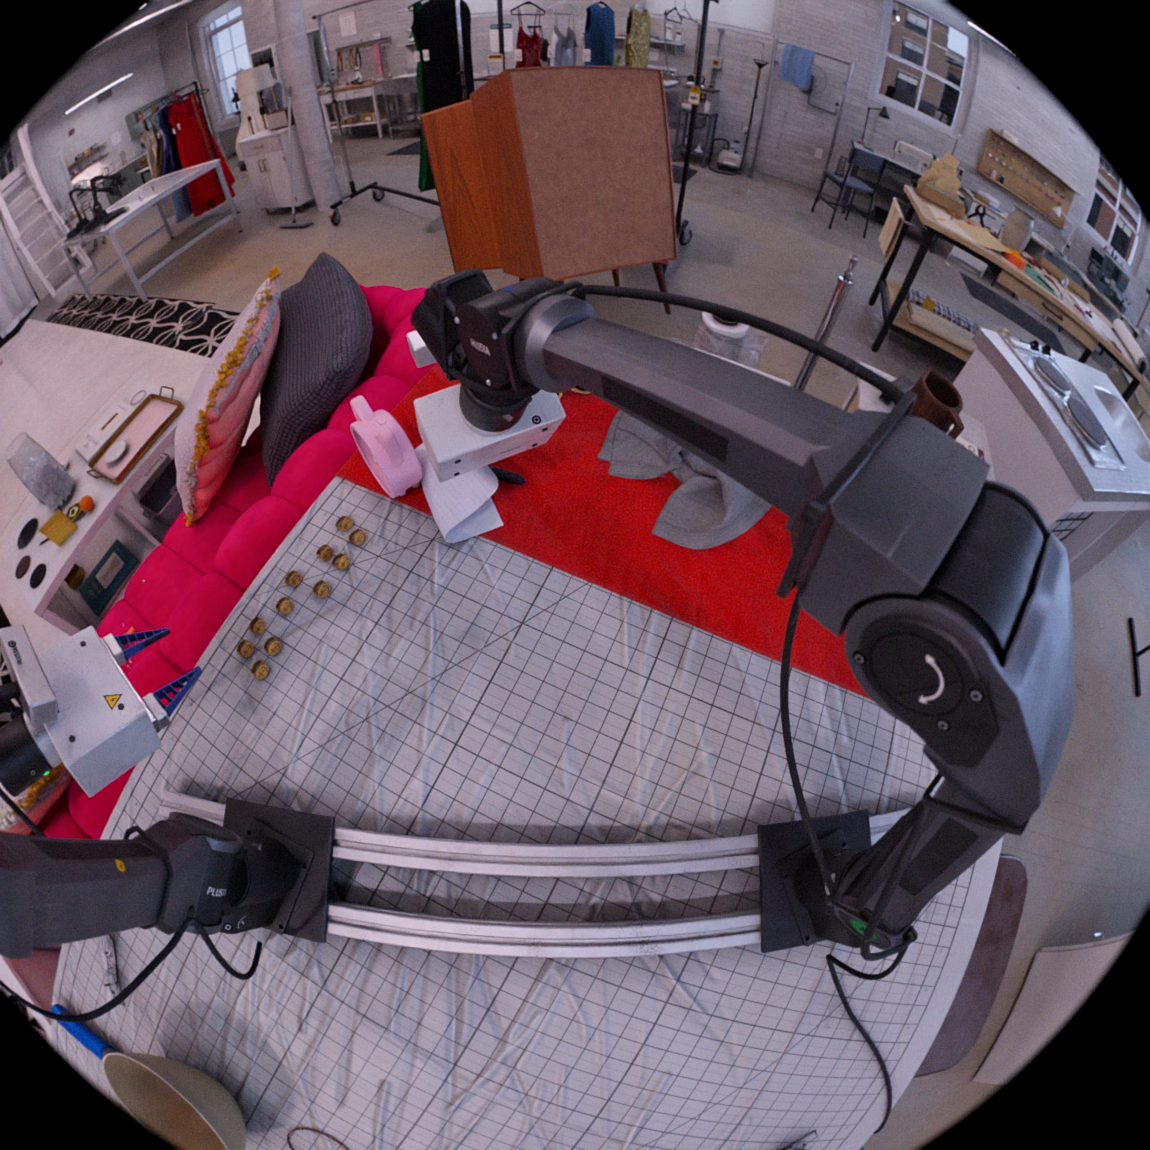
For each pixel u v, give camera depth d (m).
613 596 0.565
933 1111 0.533
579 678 0.518
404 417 0.713
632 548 0.596
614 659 0.528
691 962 0.370
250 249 3.183
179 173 2.818
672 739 0.483
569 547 0.597
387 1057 0.315
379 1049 0.319
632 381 0.202
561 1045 0.330
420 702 0.504
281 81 4.602
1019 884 0.505
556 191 1.622
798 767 0.462
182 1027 0.292
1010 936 0.456
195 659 0.849
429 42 1.806
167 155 2.981
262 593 0.568
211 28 3.553
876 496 0.133
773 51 2.634
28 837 0.122
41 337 3.062
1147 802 0.958
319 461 1.046
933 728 0.130
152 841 0.219
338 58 4.228
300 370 1.187
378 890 0.406
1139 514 0.967
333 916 0.367
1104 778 1.113
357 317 1.220
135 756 0.318
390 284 2.639
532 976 0.368
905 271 3.051
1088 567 1.278
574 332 0.234
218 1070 0.269
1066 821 1.073
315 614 0.554
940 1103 0.549
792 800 0.445
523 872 0.395
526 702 0.505
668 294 0.221
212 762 0.461
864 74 2.564
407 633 0.543
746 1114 0.268
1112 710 1.257
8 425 2.332
